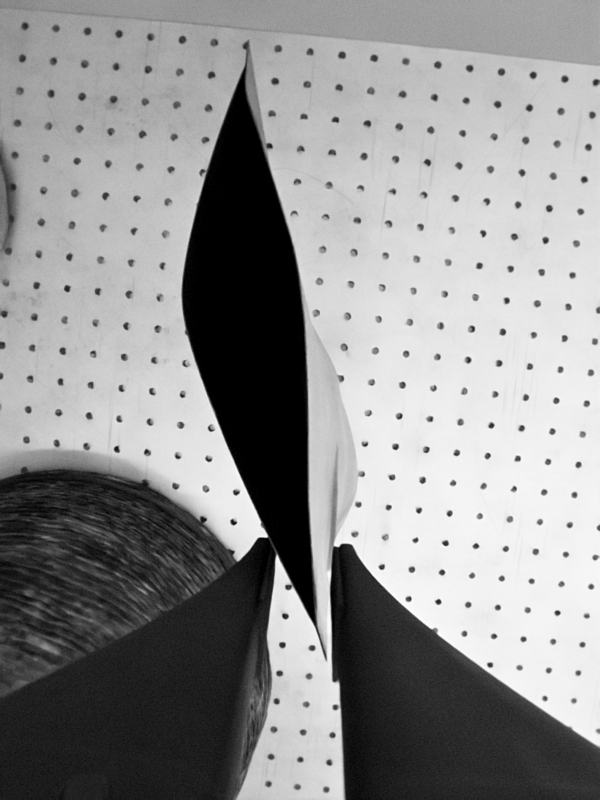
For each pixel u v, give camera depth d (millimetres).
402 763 71
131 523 465
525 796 66
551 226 513
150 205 514
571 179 509
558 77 503
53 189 514
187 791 65
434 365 523
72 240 517
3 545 413
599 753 74
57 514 447
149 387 526
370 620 104
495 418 526
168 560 453
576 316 518
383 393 525
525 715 80
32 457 532
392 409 526
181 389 526
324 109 507
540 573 536
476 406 525
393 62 503
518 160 509
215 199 143
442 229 514
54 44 504
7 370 526
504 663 543
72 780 63
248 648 98
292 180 511
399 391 524
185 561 464
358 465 530
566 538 533
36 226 516
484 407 525
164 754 69
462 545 535
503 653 542
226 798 72
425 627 104
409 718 78
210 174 135
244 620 103
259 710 498
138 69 505
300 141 509
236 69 505
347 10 460
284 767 552
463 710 80
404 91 506
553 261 515
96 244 517
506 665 543
